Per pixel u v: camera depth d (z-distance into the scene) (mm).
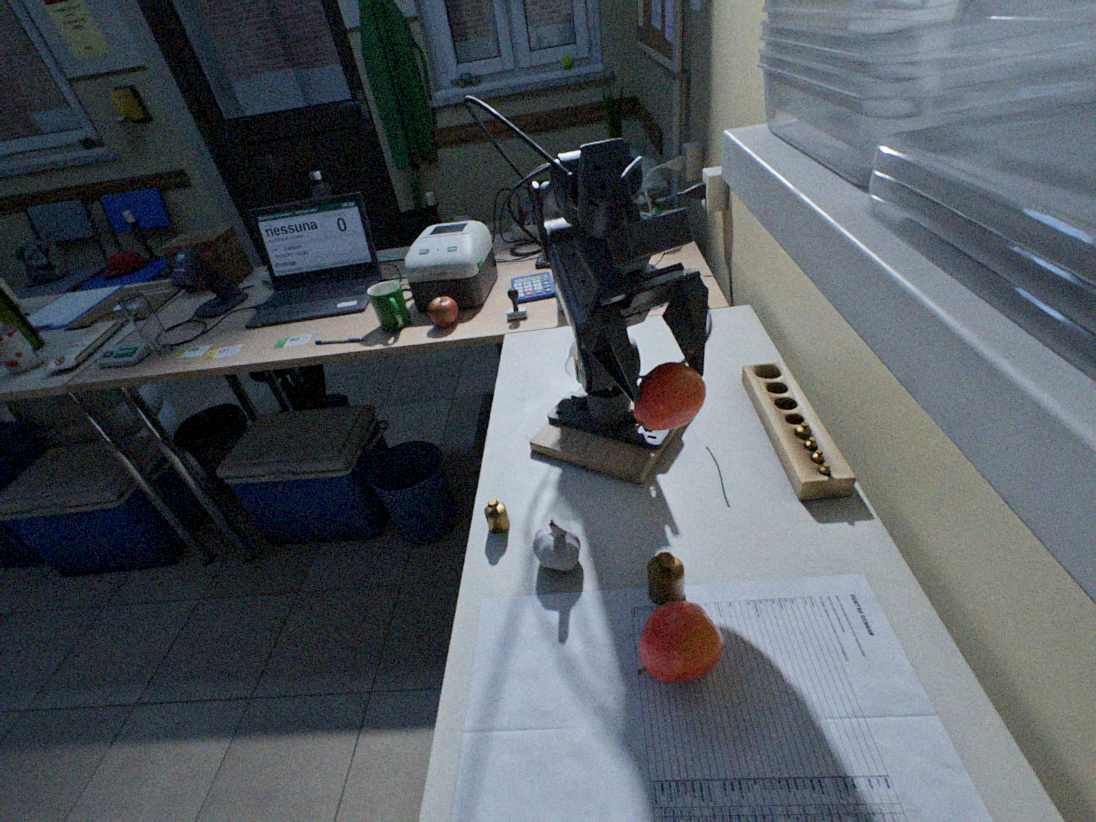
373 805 1220
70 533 1789
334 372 2834
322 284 1631
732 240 1268
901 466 629
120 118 2919
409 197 3276
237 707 1451
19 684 1610
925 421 573
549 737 509
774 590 593
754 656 540
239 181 3441
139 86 2965
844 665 521
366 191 3468
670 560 568
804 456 701
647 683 535
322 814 1221
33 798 1345
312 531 1846
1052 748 445
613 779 474
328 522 1812
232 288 1641
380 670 1474
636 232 500
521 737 512
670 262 1419
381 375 2737
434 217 2918
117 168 3223
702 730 494
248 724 1410
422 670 1456
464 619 622
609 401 779
